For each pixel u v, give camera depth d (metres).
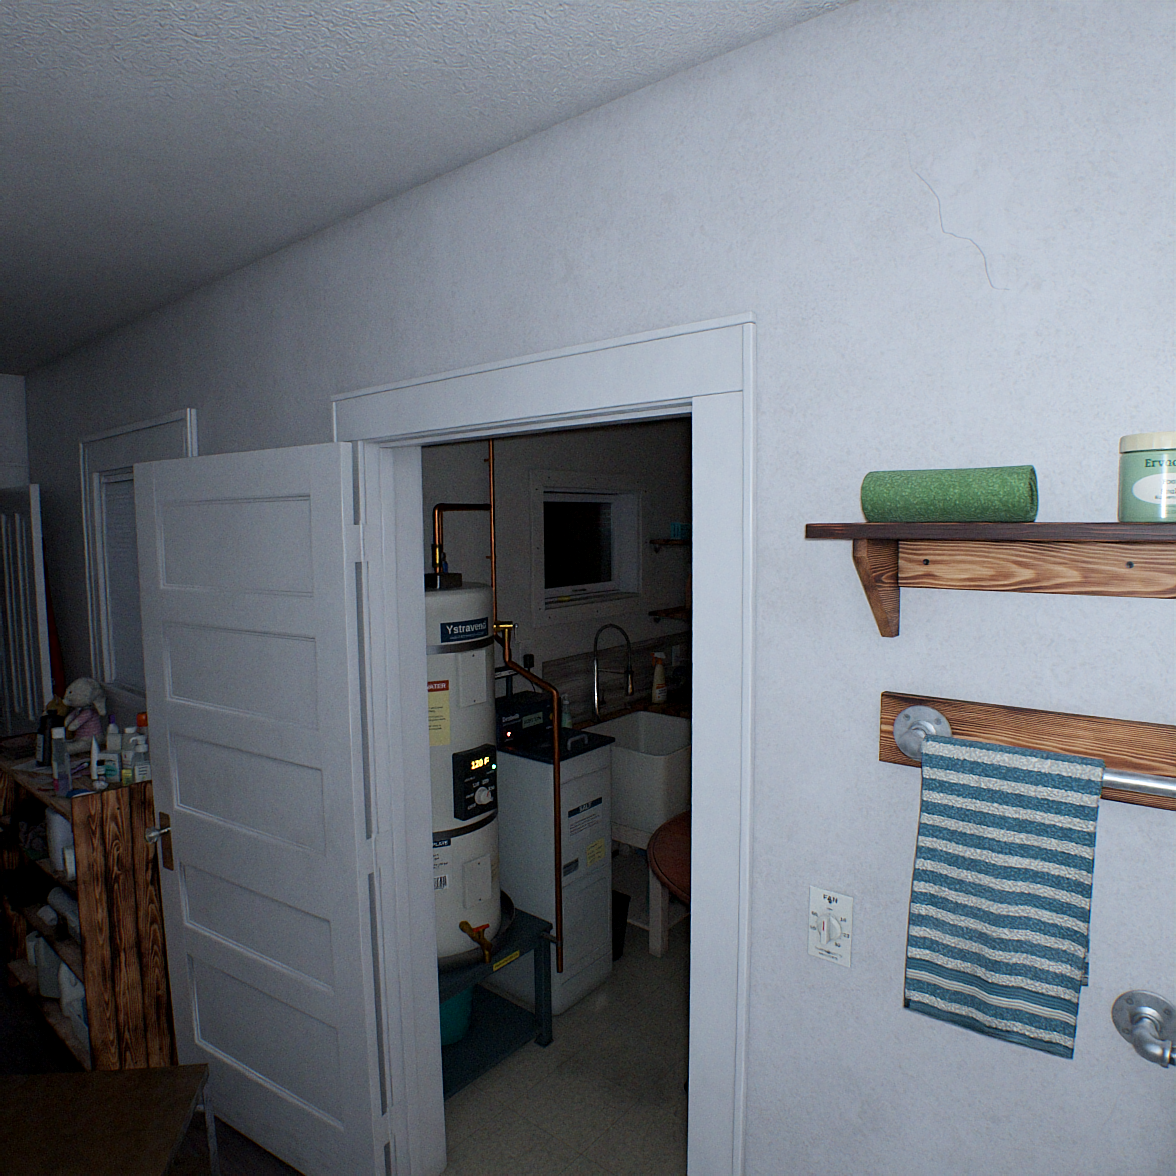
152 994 2.486
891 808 1.119
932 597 1.064
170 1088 1.875
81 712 2.988
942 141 1.008
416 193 1.691
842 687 1.155
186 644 2.209
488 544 3.277
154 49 1.141
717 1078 1.325
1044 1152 1.004
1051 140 0.926
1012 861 0.909
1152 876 0.912
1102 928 0.950
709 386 1.246
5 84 1.203
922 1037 1.107
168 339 2.539
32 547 3.178
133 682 2.964
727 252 1.224
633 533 4.092
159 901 2.500
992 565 0.995
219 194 1.690
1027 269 0.957
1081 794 0.862
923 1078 1.108
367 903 1.911
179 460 2.142
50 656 3.308
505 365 1.525
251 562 2.022
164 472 2.186
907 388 1.065
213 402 2.356
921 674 1.080
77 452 3.175
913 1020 1.114
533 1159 2.198
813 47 1.108
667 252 1.295
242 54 1.169
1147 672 0.906
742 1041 1.283
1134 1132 0.933
